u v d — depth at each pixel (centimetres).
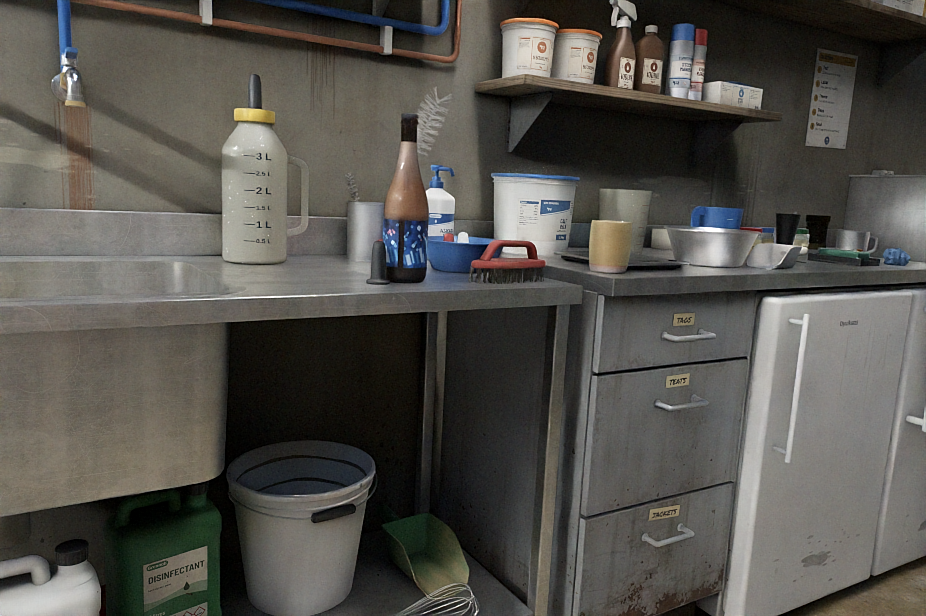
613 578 150.5
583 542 143.9
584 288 140.0
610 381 140.2
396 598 147.5
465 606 145.9
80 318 91.2
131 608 121.5
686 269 155.9
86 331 96.6
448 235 146.3
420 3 169.3
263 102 154.4
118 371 99.6
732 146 233.9
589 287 138.7
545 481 140.4
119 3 135.4
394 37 167.3
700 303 150.1
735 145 234.6
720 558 168.6
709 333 149.0
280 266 140.3
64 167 137.4
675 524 158.1
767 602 172.7
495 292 124.0
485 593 150.9
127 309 93.9
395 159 172.6
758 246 173.4
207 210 152.1
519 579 163.9
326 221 164.7
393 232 123.1
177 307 97.0
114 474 102.2
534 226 170.8
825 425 173.1
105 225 141.4
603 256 138.6
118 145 141.5
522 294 127.1
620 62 184.9
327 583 139.9
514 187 170.5
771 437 162.5
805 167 255.4
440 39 173.5
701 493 160.9
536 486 142.7
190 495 129.4
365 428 180.8
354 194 158.5
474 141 183.2
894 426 191.6
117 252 143.3
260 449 153.7
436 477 194.7
